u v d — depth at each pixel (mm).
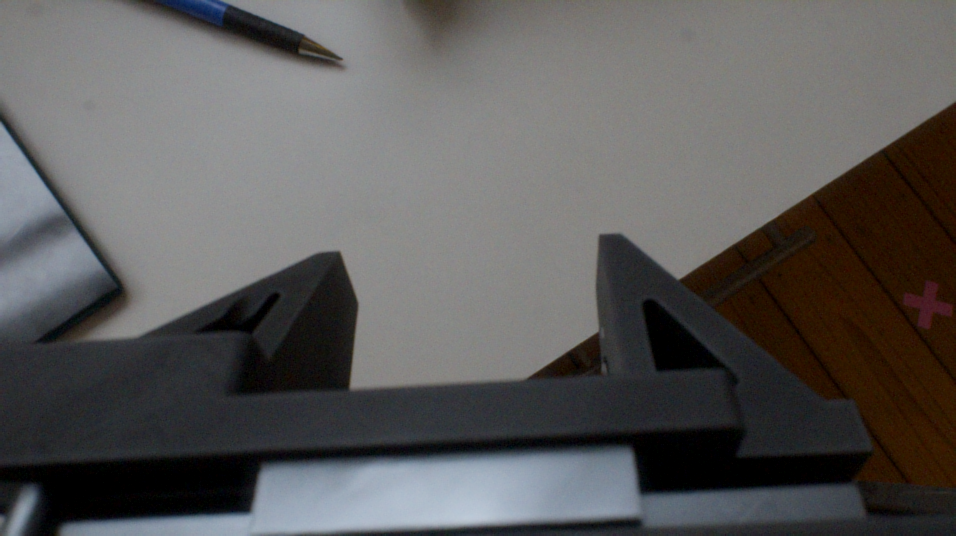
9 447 78
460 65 309
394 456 76
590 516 71
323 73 305
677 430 74
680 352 118
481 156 300
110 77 298
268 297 114
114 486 85
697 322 113
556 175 300
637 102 310
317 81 303
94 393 81
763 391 103
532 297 286
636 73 314
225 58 303
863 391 1041
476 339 280
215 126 296
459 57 310
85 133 291
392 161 297
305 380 105
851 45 324
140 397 81
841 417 100
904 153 1140
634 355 109
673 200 300
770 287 1071
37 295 266
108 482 85
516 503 72
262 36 299
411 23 313
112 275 272
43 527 78
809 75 319
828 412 100
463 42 312
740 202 302
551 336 283
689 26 321
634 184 301
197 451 76
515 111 306
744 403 102
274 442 76
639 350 110
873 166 1131
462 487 74
